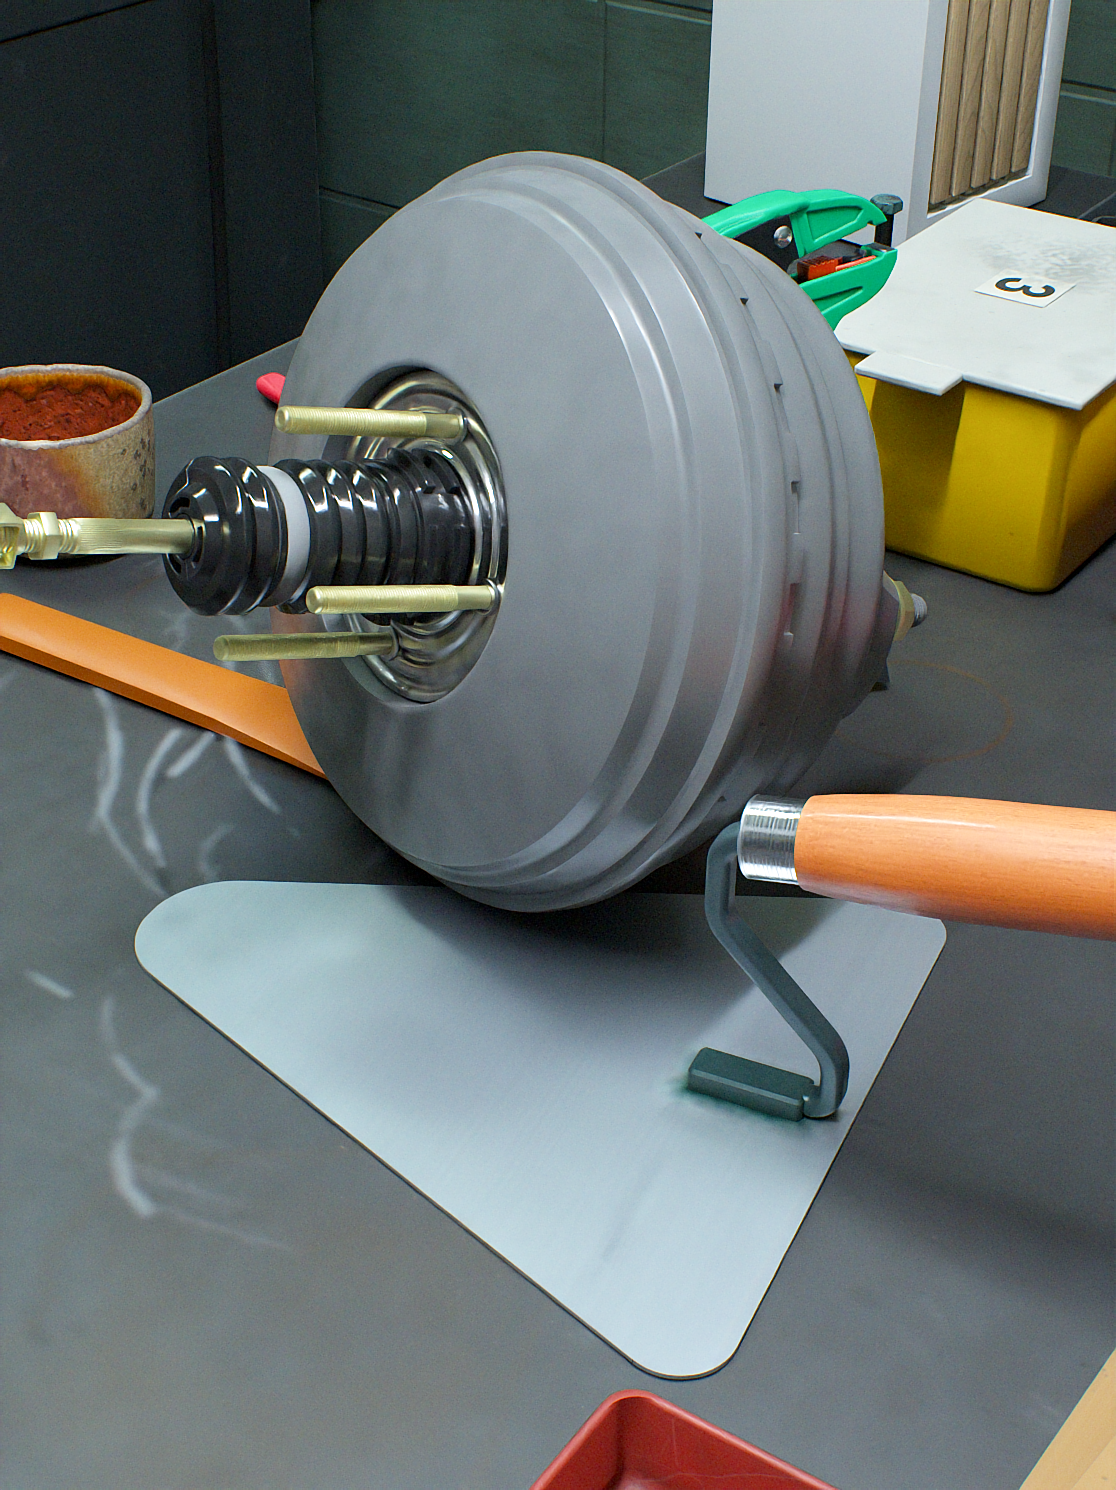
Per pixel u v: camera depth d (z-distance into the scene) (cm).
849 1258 56.6
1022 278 90.4
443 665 63.7
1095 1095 61.9
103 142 196.0
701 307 58.7
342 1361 53.6
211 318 214.5
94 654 79.3
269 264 218.7
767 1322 54.8
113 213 199.7
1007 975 66.3
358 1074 62.0
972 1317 55.0
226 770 75.0
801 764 64.9
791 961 66.4
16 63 185.4
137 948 66.6
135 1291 55.4
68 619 81.3
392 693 65.8
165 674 78.3
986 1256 56.7
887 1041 63.4
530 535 59.6
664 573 57.5
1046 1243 57.2
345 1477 50.8
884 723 78.0
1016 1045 63.6
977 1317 55.0
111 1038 63.4
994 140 118.0
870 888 54.7
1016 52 115.8
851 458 62.0
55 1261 56.2
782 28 115.2
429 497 61.9
